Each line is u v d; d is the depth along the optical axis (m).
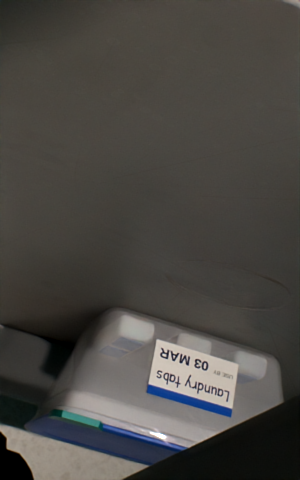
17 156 0.476
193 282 0.602
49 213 0.545
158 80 0.369
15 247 0.623
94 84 0.385
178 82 0.367
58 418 0.636
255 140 0.398
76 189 0.499
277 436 0.124
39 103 0.413
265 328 0.663
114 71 0.371
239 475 0.122
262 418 0.130
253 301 0.610
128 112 0.401
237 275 0.569
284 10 0.306
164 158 0.436
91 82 0.384
